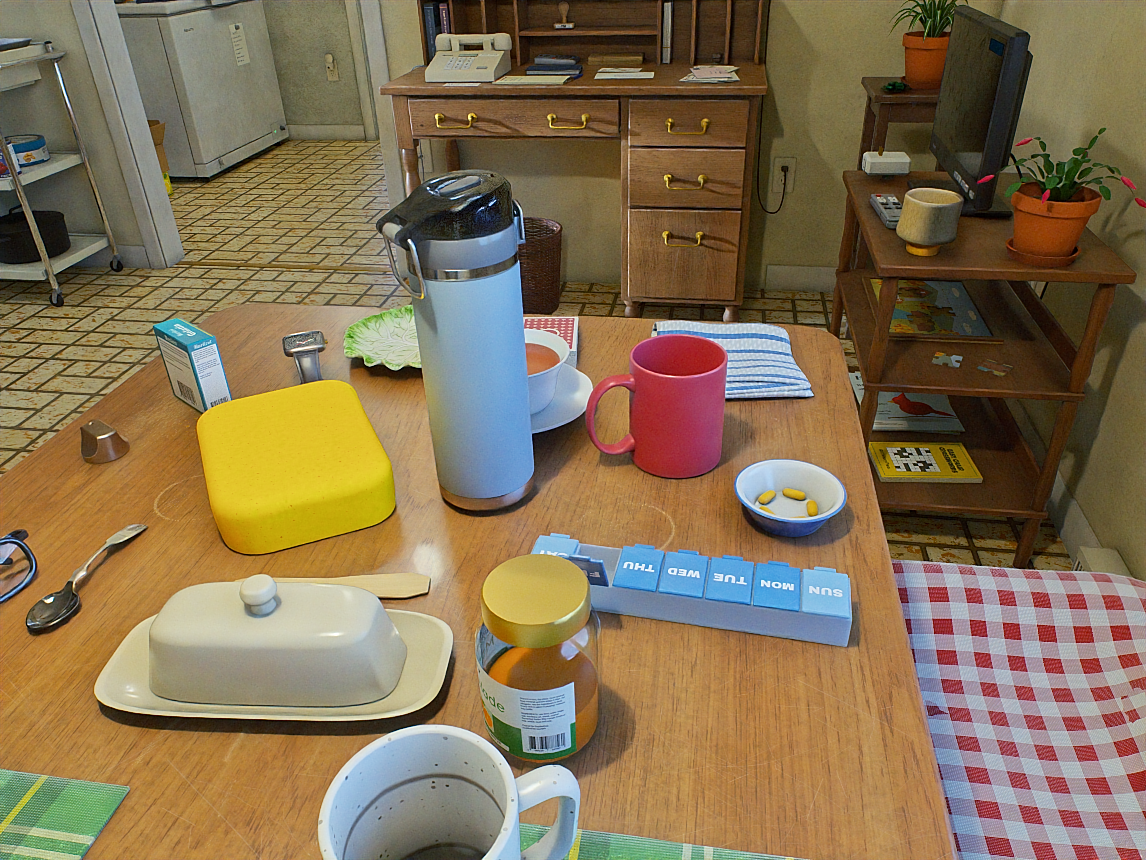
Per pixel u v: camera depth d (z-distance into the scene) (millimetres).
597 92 2304
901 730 497
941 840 439
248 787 477
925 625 940
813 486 682
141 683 535
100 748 503
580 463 748
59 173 3256
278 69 5114
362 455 681
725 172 2375
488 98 2393
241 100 4690
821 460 741
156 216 3303
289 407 750
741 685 530
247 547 647
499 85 2349
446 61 2450
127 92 3102
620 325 993
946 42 2257
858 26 2560
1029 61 1438
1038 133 2120
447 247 567
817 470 682
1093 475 1700
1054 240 1383
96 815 462
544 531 667
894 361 1635
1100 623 912
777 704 516
